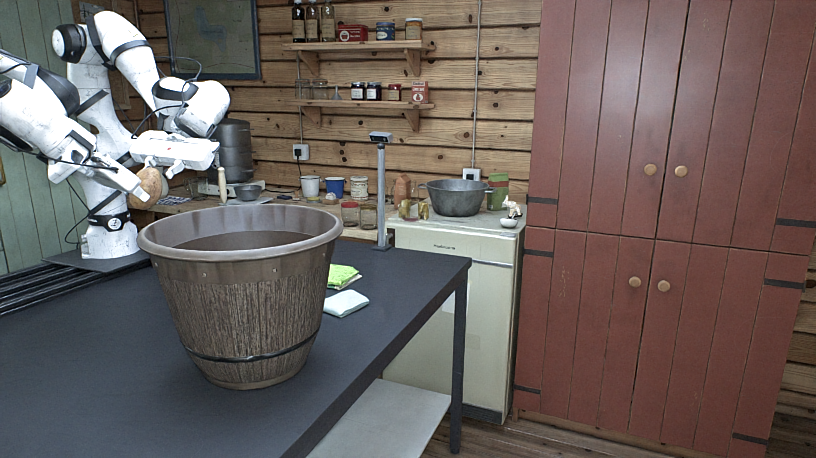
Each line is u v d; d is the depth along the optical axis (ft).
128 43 4.485
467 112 8.268
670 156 5.650
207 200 8.815
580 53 5.741
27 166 7.000
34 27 6.884
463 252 6.569
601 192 6.016
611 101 5.740
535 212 6.369
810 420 7.402
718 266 5.735
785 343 5.668
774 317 5.647
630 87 5.634
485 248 6.442
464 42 8.018
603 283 6.264
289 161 9.807
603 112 5.799
